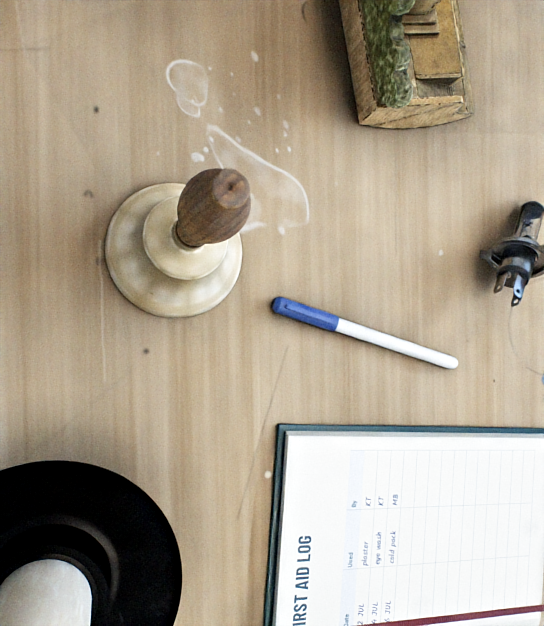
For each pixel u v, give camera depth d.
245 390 0.324
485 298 0.379
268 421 0.329
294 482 0.323
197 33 0.317
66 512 0.266
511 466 0.372
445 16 0.337
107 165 0.301
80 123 0.297
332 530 0.330
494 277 0.381
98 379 0.299
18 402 0.286
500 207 0.383
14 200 0.286
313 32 0.340
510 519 0.372
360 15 0.321
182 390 0.313
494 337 0.381
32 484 0.258
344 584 0.333
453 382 0.370
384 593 0.341
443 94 0.347
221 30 0.322
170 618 0.270
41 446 0.289
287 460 0.322
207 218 0.170
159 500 0.308
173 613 0.269
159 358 0.309
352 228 0.347
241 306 0.324
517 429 0.383
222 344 0.320
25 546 0.248
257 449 0.326
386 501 0.342
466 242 0.374
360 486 0.336
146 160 0.308
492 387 0.380
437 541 0.353
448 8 0.338
